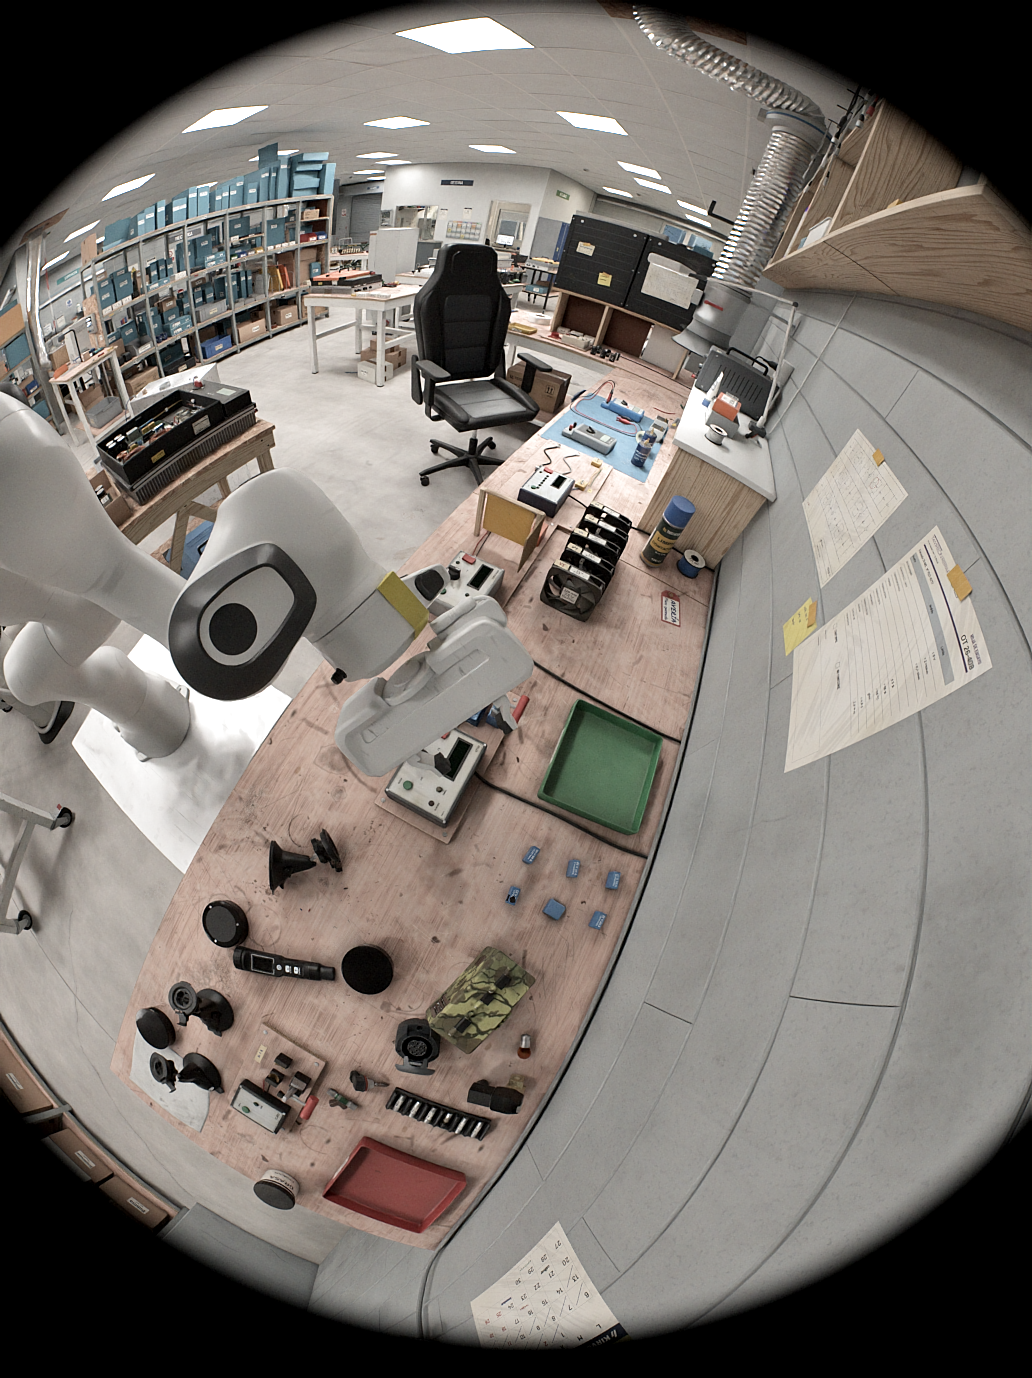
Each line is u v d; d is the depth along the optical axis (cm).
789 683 52.0
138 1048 26.2
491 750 70.2
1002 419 15.7
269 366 282.1
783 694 52.5
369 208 637.2
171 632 19.2
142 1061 24.9
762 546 83.1
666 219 521.1
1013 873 10.1
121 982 68.7
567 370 359.4
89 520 17.1
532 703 77.5
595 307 193.8
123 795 51.3
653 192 355.8
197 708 64.0
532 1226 17.4
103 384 196.7
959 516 24.6
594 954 57.1
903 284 25.9
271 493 23.1
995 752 15.7
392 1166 29.5
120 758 54.2
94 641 34.6
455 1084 41.8
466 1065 44.0
